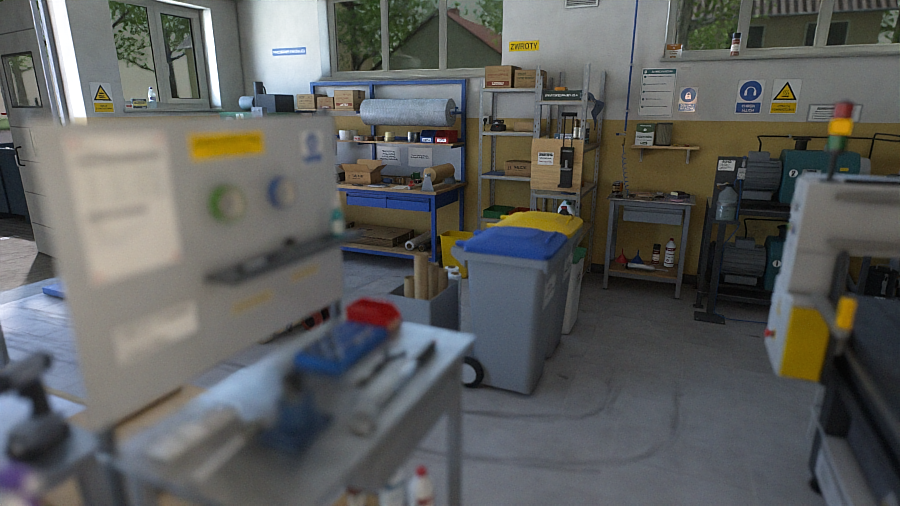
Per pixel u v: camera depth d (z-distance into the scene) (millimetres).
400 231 5755
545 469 2420
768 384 3173
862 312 2063
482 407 2918
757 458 2503
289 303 1621
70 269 1017
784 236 4294
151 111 5399
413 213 5997
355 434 1193
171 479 1047
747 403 2969
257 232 1462
